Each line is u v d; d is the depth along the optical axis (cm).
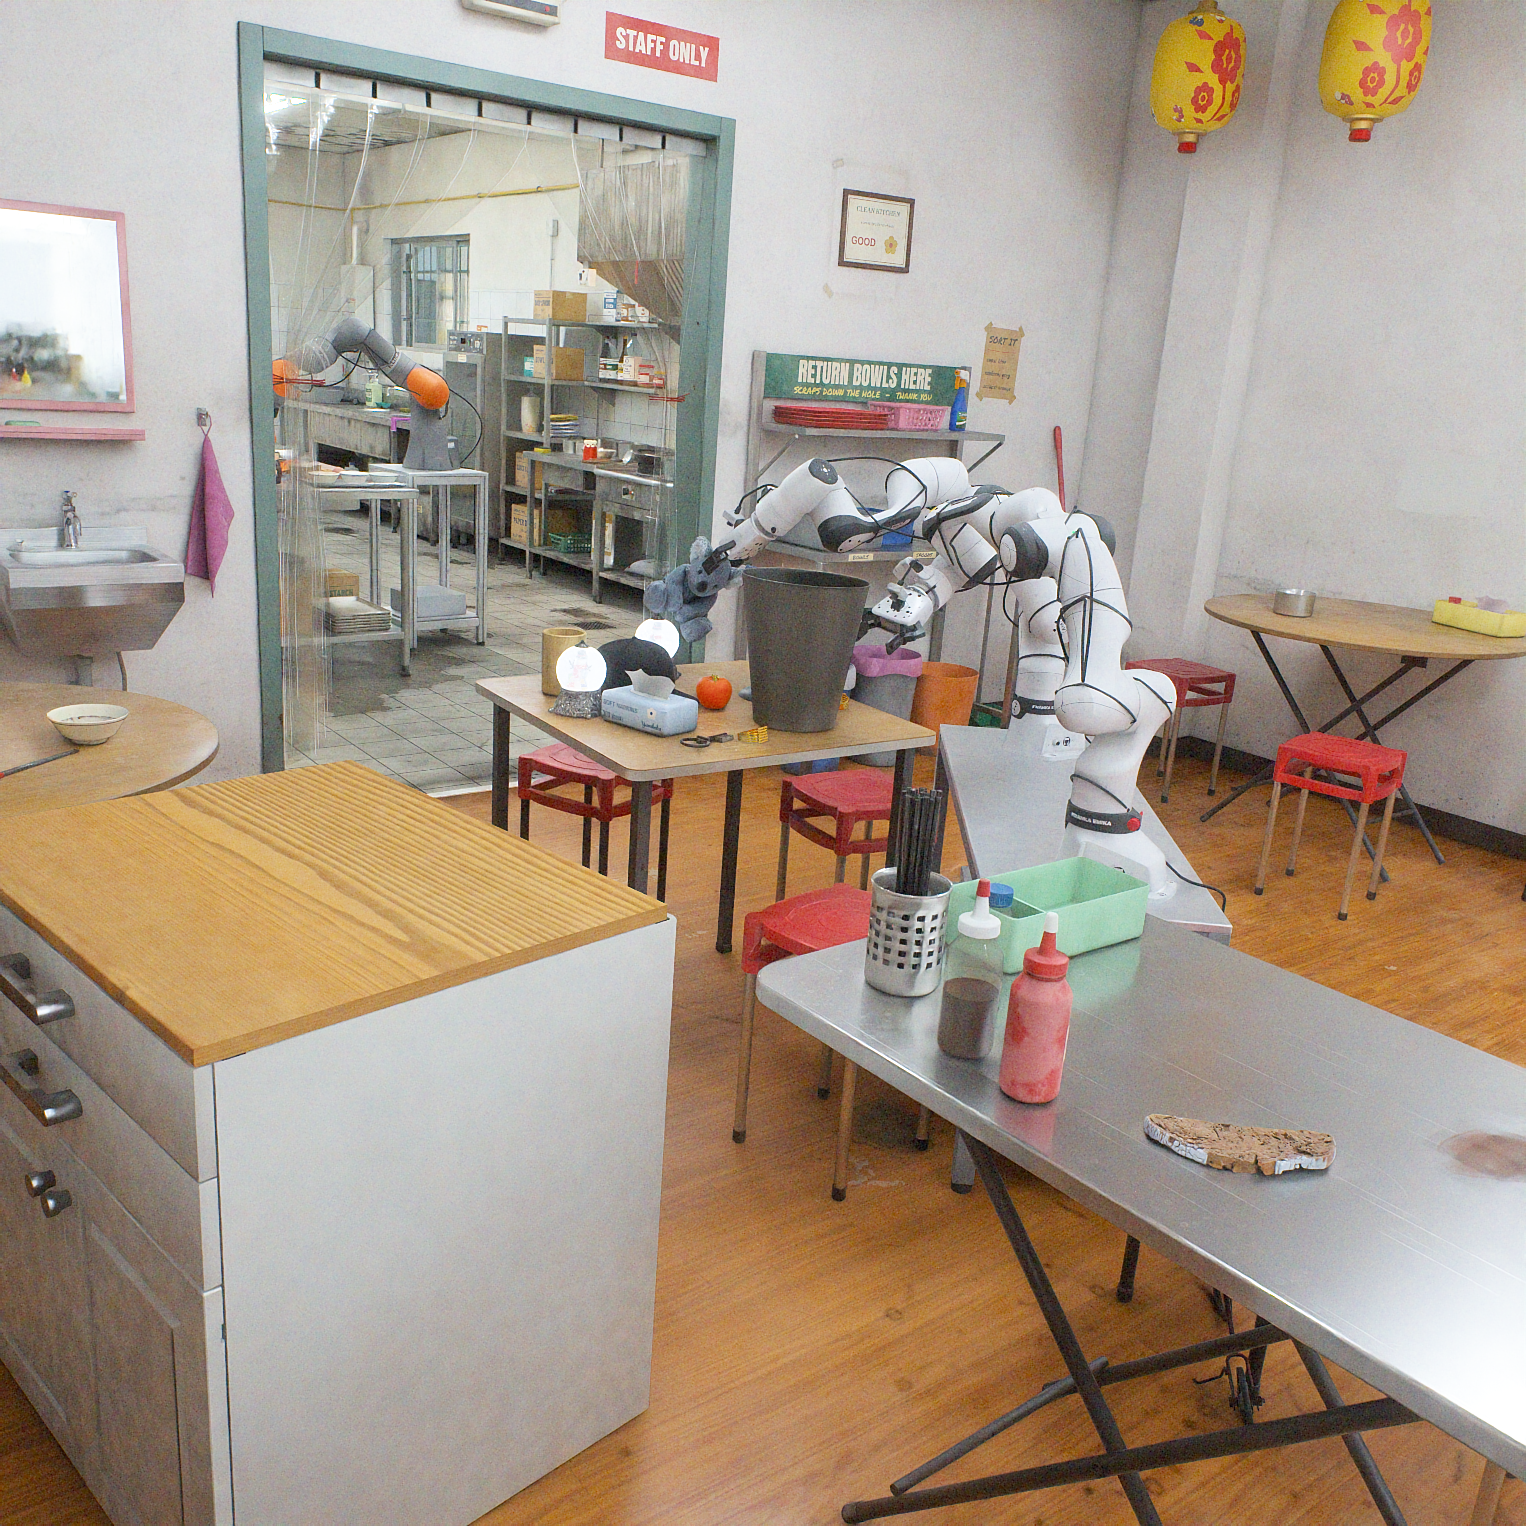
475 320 1033.8
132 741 238.3
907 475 304.5
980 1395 205.0
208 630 394.5
